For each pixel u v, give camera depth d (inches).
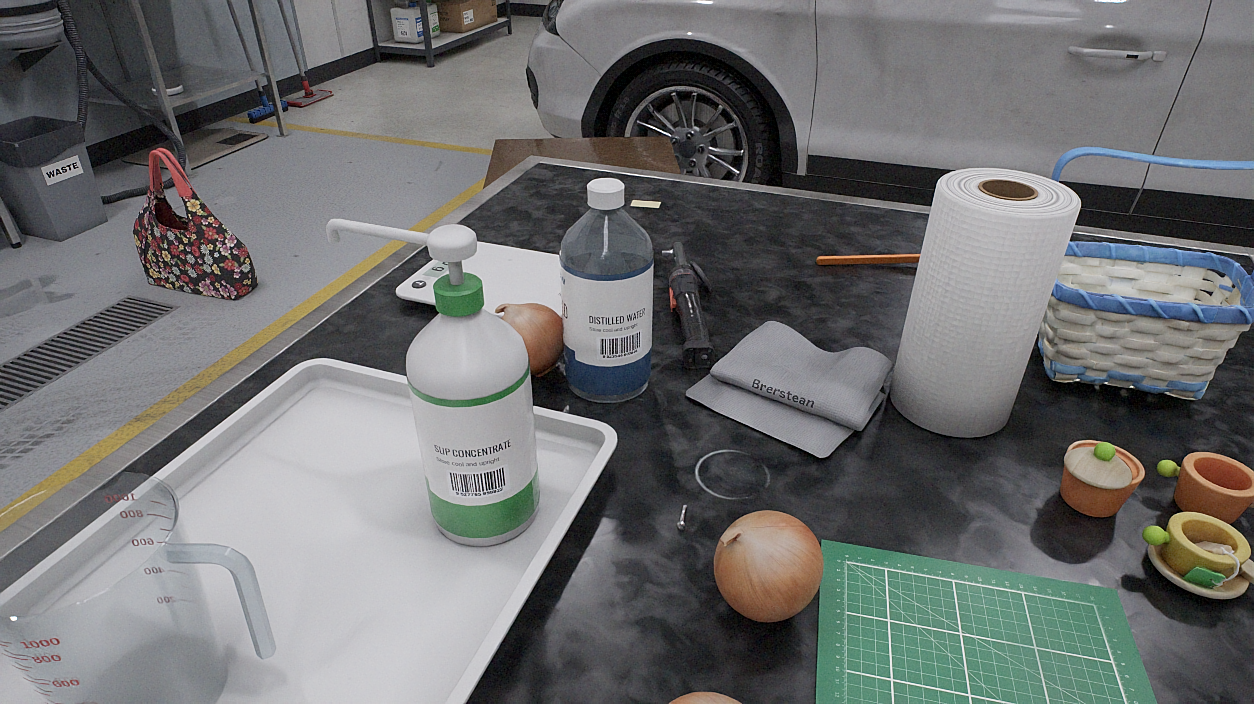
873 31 98.31
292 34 187.26
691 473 27.96
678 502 26.73
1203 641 22.07
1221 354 29.25
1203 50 87.52
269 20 179.98
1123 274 33.69
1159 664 21.46
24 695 20.52
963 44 95.58
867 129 105.71
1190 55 88.12
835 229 45.59
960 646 21.84
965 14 93.69
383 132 165.17
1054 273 26.32
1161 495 27.01
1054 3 90.65
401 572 23.97
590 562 24.51
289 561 24.34
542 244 43.91
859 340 35.43
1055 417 30.68
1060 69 93.46
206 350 94.26
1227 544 23.56
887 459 28.59
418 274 39.33
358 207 131.20
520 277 39.05
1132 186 97.22
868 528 25.72
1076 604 23.04
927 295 27.94
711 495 27.02
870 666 21.31
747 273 40.94
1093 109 94.72
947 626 22.40
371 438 29.37
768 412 30.76
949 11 94.21
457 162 149.65
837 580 23.79
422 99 186.39
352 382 31.87
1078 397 31.78
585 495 25.47
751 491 27.19
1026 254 25.30
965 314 26.95
